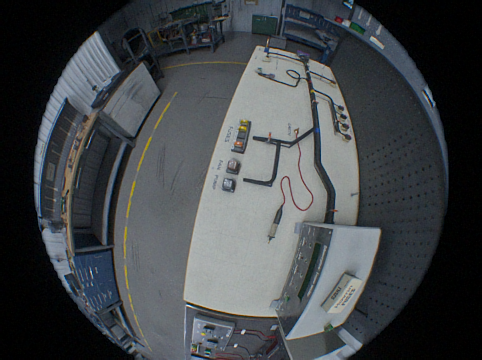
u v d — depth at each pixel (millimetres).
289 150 490
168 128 1553
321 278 207
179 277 1117
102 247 874
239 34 2534
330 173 469
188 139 1503
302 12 1213
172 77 1873
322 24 1379
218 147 493
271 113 533
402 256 104
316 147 457
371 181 378
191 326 297
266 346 226
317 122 476
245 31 2668
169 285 1076
